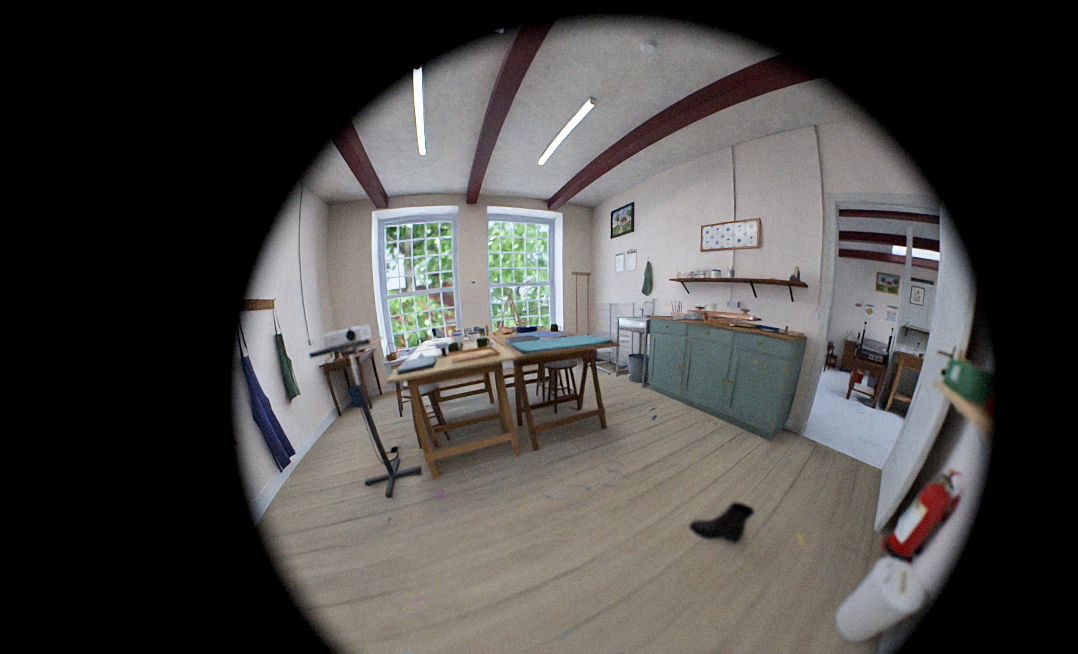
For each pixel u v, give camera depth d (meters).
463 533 0.996
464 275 3.054
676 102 1.149
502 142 1.615
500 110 1.044
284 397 1.067
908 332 2.129
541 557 0.937
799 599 0.650
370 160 1.140
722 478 1.455
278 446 0.849
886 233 2.135
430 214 2.620
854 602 0.466
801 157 1.192
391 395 2.702
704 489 1.370
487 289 3.334
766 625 0.590
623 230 3.281
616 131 1.620
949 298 0.553
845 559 0.750
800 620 0.567
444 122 1.092
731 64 0.656
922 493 0.506
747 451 1.728
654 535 1.074
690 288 2.642
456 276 3.242
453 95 0.830
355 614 0.448
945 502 0.396
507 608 0.690
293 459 1.058
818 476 1.363
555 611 0.707
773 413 1.755
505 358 1.325
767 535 0.999
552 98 1.114
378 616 0.489
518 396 1.893
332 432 1.657
